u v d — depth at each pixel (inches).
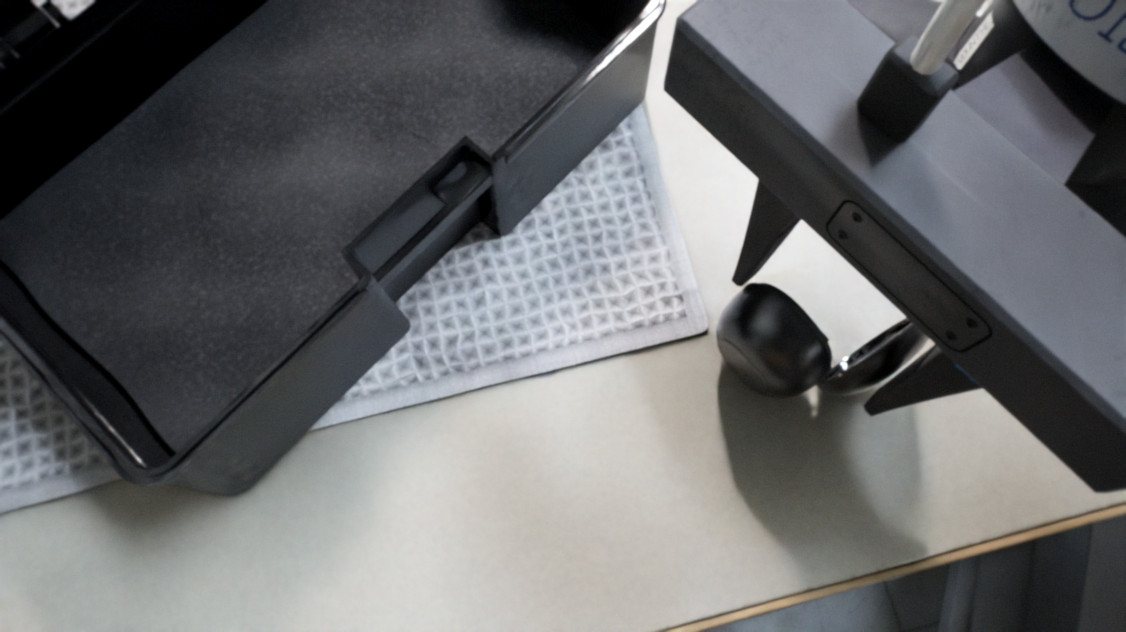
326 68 14.93
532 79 15.02
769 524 13.68
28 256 14.16
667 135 15.71
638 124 15.66
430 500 13.76
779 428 14.13
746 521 13.69
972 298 6.15
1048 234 6.22
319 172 14.37
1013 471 13.95
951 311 6.47
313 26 15.43
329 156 14.57
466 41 15.31
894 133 6.31
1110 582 30.06
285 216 14.26
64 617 13.20
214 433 11.24
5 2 12.58
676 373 14.40
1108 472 6.33
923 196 6.28
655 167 15.41
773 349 12.19
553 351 14.39
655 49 16.25
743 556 13.53
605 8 14.83
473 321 14.53
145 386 13.51
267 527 13.61
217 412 13.38
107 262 14.18
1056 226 6.24
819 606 41.77
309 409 13.31
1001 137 6.45
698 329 14.52
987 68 8.20
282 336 13.61
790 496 13.81
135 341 13.63
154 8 13.84
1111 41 6.83
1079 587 30.21
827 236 7.12
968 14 5.10
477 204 14.40
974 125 6.47
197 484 12.13
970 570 34.53
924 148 6.40
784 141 6.64
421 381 14.22
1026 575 33.94
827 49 6.63
